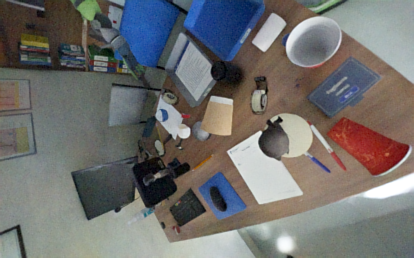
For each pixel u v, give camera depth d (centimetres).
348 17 69.4
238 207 50.7
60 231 75.5
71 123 120.8
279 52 33.6
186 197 71.2
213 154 54.0
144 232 100.4
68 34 144.5
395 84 21.9
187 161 66.7
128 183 84.4
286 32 31.8
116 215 95.3
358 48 24.3
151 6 64.5
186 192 70.2
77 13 135.5
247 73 40.0
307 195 35.1
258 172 42.5
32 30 121.5
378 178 25.4
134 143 144.4
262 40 31.9
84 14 44.6
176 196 80.4
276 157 24.9
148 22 70.1
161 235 104.9
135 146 142.9
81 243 77.6
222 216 57.3
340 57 26.4
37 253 63.9
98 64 169.2
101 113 144.8
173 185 76.4
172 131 70.1
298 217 107.3
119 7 135.9
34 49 120.9
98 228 87.3
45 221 74.2
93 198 71.9
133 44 76.4
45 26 122.1
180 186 75.3
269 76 36.3
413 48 56.0
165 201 91.8
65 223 79.3
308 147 31.6
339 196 30.4
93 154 115.7
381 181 25.1
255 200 45.9
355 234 83.2
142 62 88.5
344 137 24.5
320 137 30.7
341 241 89.2
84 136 120.6
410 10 54.0
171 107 67.0
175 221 88.1
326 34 22.5
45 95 121.7
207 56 47.1
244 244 135.1
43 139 100.3
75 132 118.2
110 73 187.9
